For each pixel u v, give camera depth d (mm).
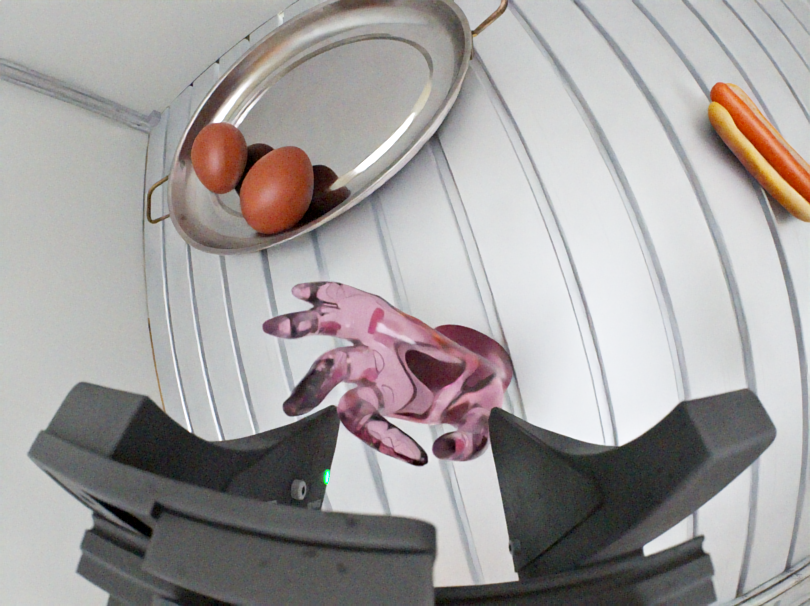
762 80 148
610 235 209
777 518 132
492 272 238
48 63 214
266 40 296
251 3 312
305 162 260
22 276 225
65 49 216
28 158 231
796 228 147
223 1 291
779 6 116
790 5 107
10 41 137
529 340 227
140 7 235
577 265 217
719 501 161
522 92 233
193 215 337
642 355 198
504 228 236
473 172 246
